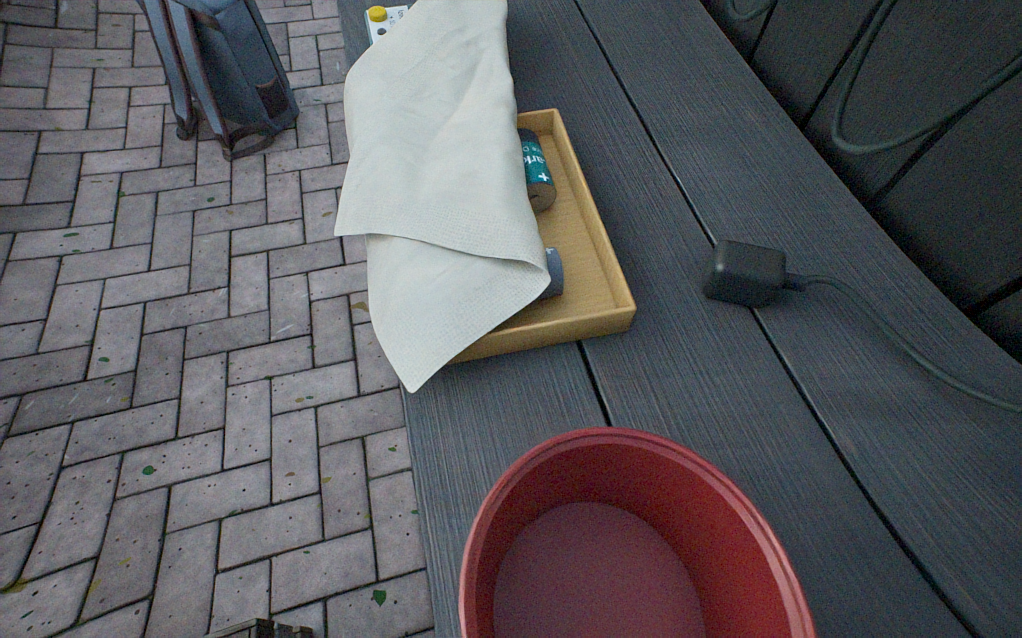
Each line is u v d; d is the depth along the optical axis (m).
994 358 0.362
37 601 1.178
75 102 1.971
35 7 2.218
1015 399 0.349
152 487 1.276
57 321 1.511
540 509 0.297
